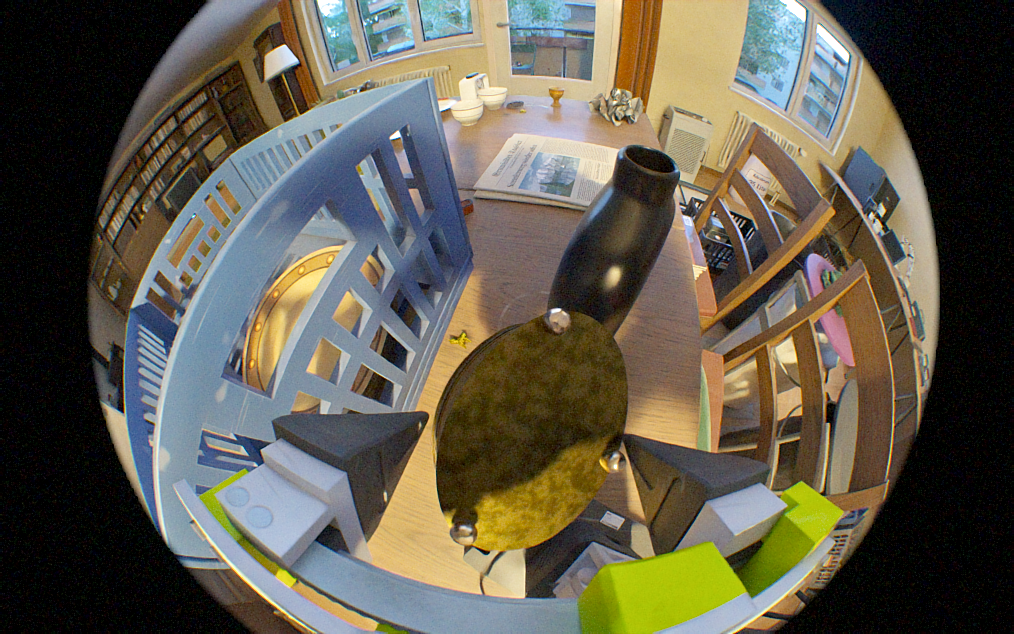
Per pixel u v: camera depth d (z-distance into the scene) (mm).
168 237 141
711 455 58
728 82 1041
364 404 163
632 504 184
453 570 154
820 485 149
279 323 260
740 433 612
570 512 82
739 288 509
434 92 154
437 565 157
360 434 56
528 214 390
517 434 83
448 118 652
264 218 72
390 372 194
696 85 1210
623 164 139
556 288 184
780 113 992
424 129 162
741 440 575
